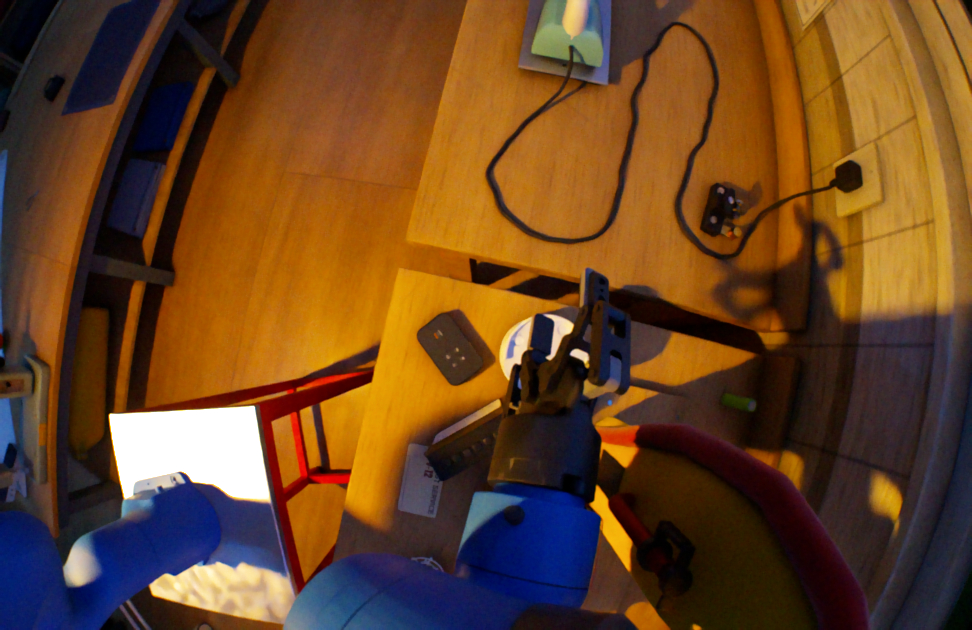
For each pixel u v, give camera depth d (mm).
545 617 96
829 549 85
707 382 466
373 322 1469
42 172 1136
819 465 299
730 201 425
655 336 486
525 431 228
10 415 1091
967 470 101
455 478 522
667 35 502
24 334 1086
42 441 1004
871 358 254
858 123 274
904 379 200
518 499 199
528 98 540
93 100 1098
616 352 216
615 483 334
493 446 411
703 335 677
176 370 1626
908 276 208
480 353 529
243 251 1596
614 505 269
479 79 556
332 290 1508
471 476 519
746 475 155
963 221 130
